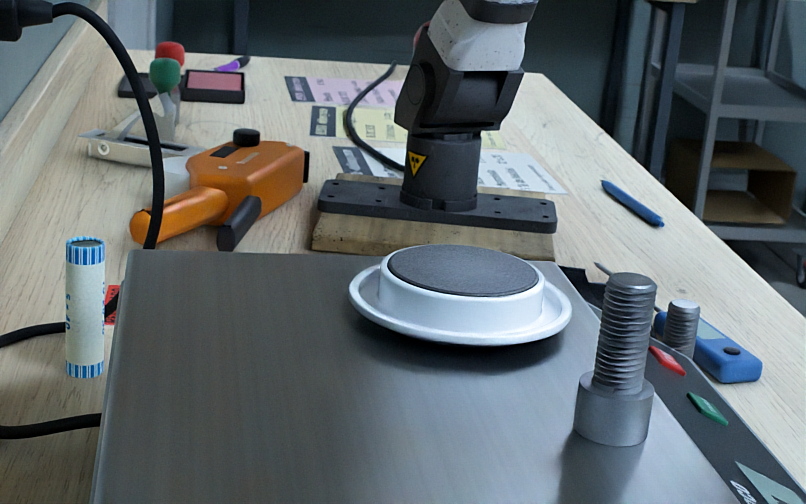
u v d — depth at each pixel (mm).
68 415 740
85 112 1423
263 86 1624
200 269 676
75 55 1423
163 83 1301
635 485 491
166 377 549
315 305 641
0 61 1069
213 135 1372
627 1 4221
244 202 1043
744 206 4143
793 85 4131
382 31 4227
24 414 736
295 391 546
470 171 1094
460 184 1091
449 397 553
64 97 1343
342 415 528
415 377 569
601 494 483
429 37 1047
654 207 1245
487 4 985
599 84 4362
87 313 774
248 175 1077
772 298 1025
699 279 1055
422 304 602
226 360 570
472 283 612
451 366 584
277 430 511
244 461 485
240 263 690
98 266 769
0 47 1066
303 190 1205
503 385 569
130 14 2455
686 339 803
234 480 471
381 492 471
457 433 521
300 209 1148
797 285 3963
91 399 761
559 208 1216
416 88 1055
